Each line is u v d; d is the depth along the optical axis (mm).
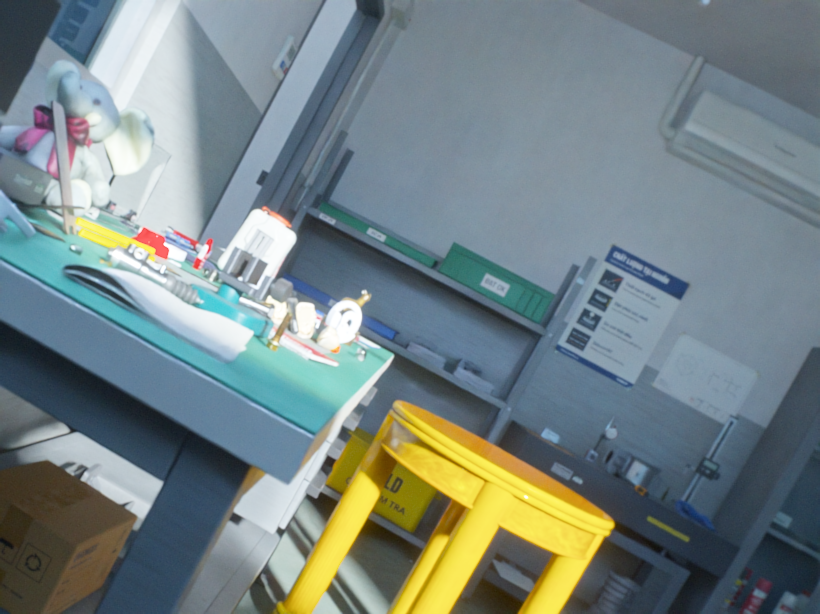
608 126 4487
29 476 1706
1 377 665
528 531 2207
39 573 1527
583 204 4515
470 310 4621
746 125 4167
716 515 4384
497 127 4584
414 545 4619
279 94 4932
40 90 1644
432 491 4243
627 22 4437
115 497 2301
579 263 4522
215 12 2224
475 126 4604
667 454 4458
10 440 2433
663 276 4450
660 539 3795
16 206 1036
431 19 4635
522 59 4557
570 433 4540
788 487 3925
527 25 4550
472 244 4615
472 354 4622
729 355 4399
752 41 3942
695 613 4038
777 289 4354
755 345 4376
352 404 1079
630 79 4465
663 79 4436
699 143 4271
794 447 3951
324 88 4078
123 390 617
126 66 1995
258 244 2238
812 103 4191
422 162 4654
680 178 4429
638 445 4482
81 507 1691
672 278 4442
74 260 839
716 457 4416
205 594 2067
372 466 2538
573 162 4520
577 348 4528
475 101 4602
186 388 609
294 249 4728
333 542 2559
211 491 637
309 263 4764
